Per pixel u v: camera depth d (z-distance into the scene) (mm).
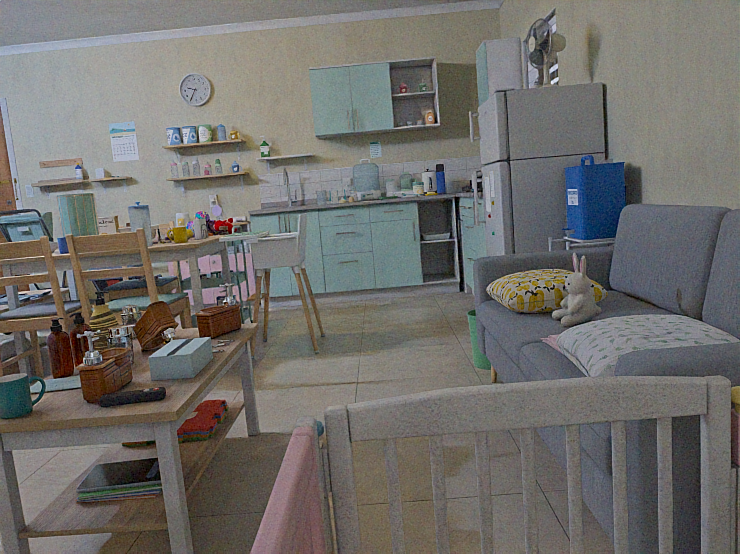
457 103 5587
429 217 5728
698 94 2286
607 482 1257
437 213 5722
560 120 3193
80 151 5694
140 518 1548
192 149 5678
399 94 5340
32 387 1698
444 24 5493
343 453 927
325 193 5715
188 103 5576
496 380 2833
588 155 2930
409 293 5318
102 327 2036
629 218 2450
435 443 928
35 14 4751
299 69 5565
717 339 1295
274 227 5207
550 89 3172
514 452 2058
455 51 5524
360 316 4618
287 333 4239
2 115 5646
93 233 3626
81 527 1526
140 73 5589
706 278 1908
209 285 4219
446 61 5537
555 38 3284
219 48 5549
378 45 5526
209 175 5510
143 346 2029
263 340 4036
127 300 3313
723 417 911
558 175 3233
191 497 1932
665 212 2179
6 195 5763
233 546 1632
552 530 1579
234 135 5516
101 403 1501
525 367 1812
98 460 1943
